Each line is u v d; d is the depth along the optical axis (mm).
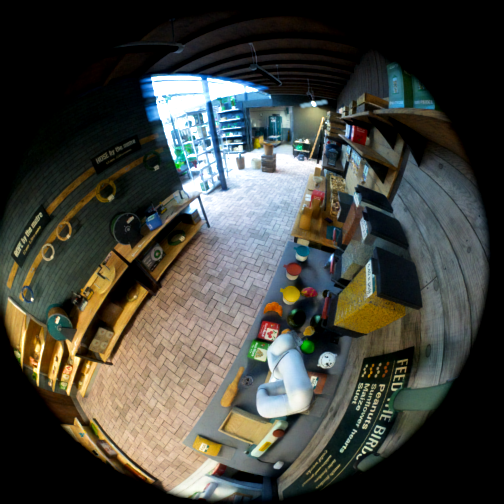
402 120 160
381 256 326
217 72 1450
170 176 2287
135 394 1052
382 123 401
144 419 810
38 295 516
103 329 1269
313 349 693
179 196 2228
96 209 1294
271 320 927
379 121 406
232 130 6051
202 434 434
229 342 1576
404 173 418
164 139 1814
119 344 1522
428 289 232
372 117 401
